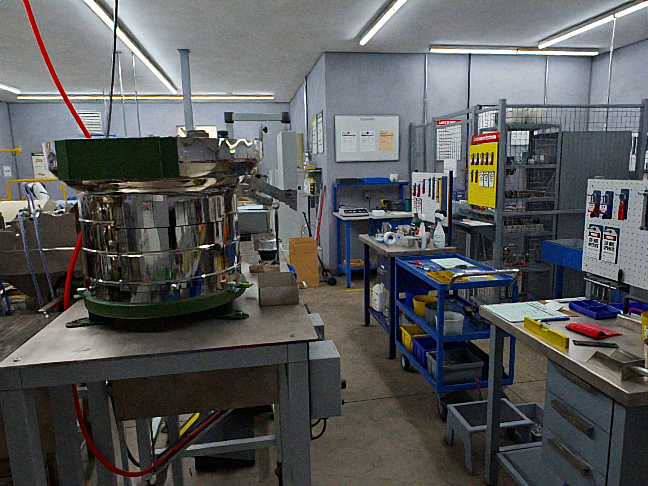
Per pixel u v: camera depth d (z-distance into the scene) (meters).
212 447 2.220
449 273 2.882
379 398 3.031
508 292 4.762
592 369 1.423
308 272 5.861
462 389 2.724
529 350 3.738
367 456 2.430
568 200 4.422
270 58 6.222
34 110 9.607
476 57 6.288
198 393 1.664
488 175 4.294
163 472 2.342
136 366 1.060
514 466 2.029
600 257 2.011
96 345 1.119
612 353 1.472
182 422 2.801
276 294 1.400
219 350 1.089
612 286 1.904
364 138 6.178
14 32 4.798
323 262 6.883
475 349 3.169
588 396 1.490
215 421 2.001
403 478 2.253
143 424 2.136
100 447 1.583
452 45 5.775
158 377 1.628
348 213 5.622
